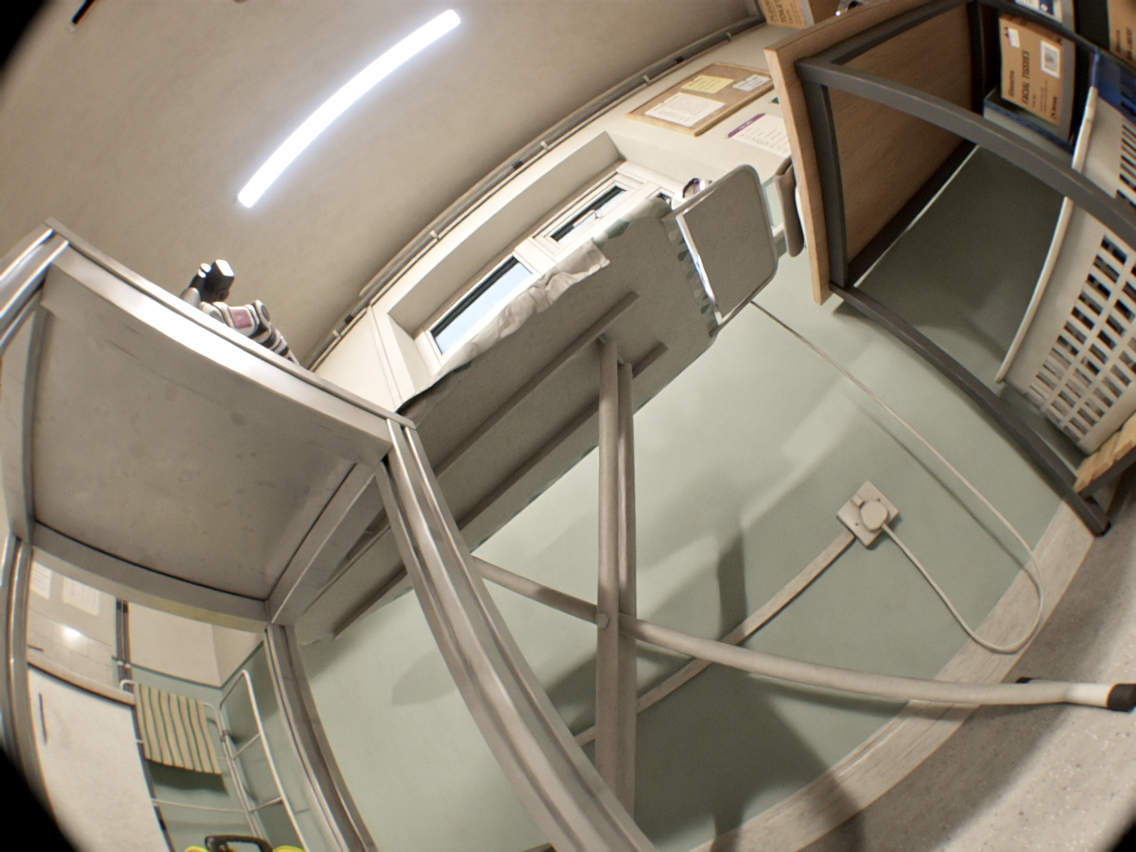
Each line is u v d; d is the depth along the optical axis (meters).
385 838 0.728
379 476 0.396
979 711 0.420
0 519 0.454
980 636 0.506
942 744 0.436
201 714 1.012
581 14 1.604
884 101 0.409
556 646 0.864
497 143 1.894
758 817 0.525
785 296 1.010
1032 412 0.618
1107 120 0.194
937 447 0.708
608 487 0.591
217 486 0.344
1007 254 0.764
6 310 0.069
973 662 0.488
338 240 1.777
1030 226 0.746
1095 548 0.401
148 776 0.536
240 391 0.280
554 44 1.667
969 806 0.221
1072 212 0.276
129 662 0.856
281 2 0.907
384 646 1.033
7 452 0.120
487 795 0.734
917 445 0.731
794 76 0.504
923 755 0.448
